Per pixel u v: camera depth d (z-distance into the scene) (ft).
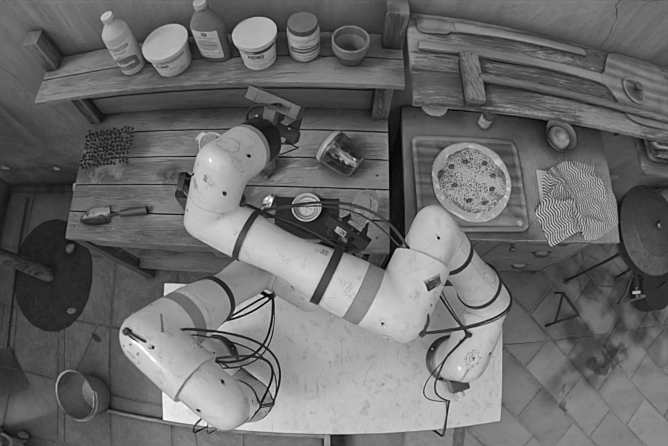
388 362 4.371
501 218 4.708
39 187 7.912
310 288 2.755
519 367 6.943
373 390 4.284
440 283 2.829
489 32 3.529
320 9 3.670
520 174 4.868
